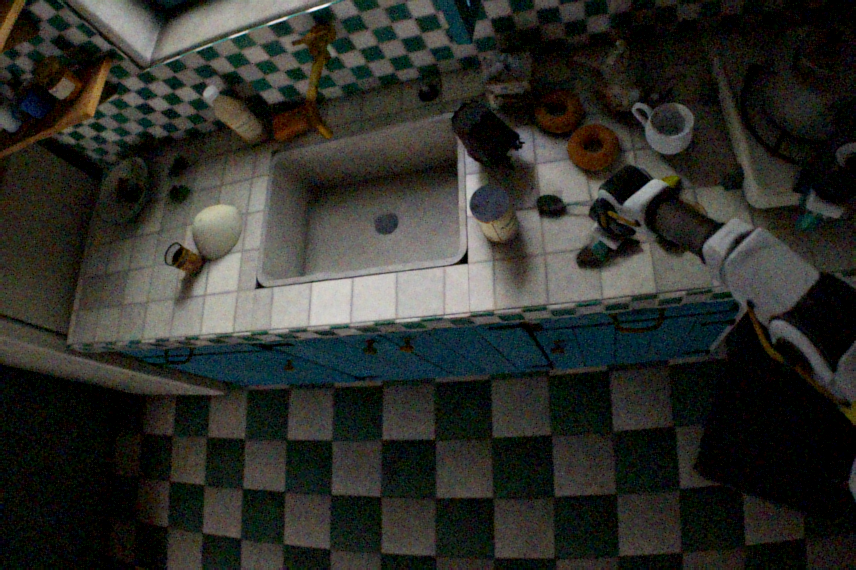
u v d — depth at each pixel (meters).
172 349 1.427
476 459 1.775
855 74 0.696
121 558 2.075
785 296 0.465
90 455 2.149
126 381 1.861
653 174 1.006
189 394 2.159
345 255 1.368
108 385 2.008
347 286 1.138
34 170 1.358
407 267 1.106
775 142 0.874
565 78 1.138
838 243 0.848
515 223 1.026
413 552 1.731
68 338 1.381
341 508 1.859
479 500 1.726
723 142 0.980
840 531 1.325
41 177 1.381
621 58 0.945
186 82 1.238
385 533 1.782
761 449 1.292
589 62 1.014
